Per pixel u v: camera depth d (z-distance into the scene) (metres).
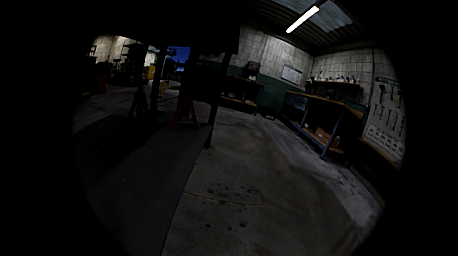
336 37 1.510
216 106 0.912
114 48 2.236
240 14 0.268
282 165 1.084
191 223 0.394
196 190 0.586
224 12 0.228
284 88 3.191
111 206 0.146
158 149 0.485
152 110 0.898
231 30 0.415
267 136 1.755
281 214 0.550
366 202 0.586
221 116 2.077
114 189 0.200
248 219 0.494
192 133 0.743
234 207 0.551
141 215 0.192
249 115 2.790
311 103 2.036
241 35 2.608
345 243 0.256
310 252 0.288
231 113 2.485
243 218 0.495
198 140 0.685
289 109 3.423
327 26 1.360
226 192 0.639
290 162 1.178
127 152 0.372
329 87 2.156
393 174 0.409
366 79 1.073
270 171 0.949
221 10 0.206
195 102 2.610
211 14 0.285
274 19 2.140
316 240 0.355
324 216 0.523
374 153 0.886
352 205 0.591
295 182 0.867
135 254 0.076
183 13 0.266
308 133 1.941
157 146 0.502
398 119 0.436
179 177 0.389
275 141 1.650
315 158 1.449
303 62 2.874
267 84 3.152
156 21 0.291
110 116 0.721
